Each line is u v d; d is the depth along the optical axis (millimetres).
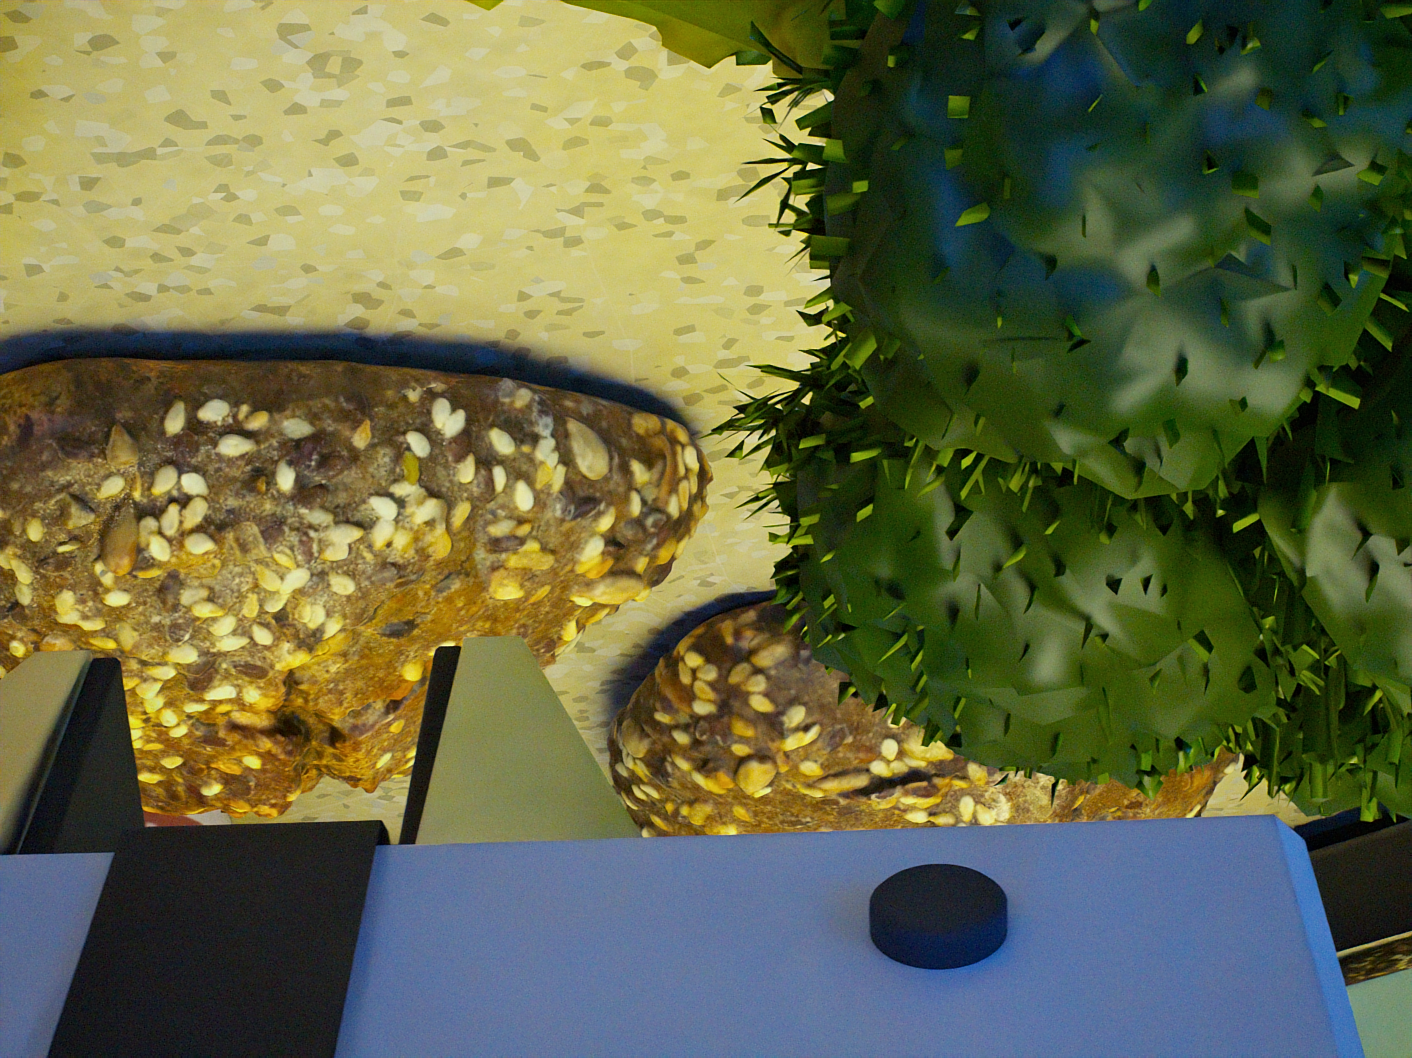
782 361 429
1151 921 136
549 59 356
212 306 401
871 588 222
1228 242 191
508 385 413
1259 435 199
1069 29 189
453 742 191
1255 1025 129
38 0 336
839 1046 129
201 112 359
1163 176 188
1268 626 221
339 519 403
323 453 401
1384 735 234
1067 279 194
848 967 134
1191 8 189
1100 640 217
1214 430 200
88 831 197
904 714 245
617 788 539
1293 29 188
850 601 223
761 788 505
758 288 410
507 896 141
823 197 202
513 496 413
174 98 356
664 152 377
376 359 418
